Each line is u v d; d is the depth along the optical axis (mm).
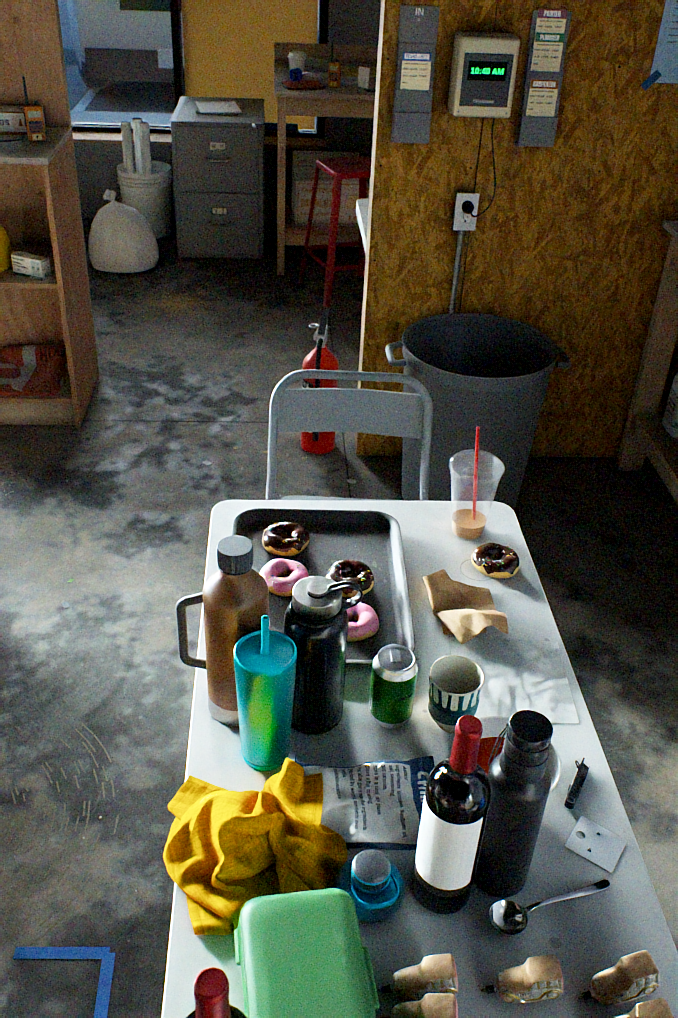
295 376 2286
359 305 4700
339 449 3526
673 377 3360
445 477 3016
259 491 3269
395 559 1736
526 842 1120
